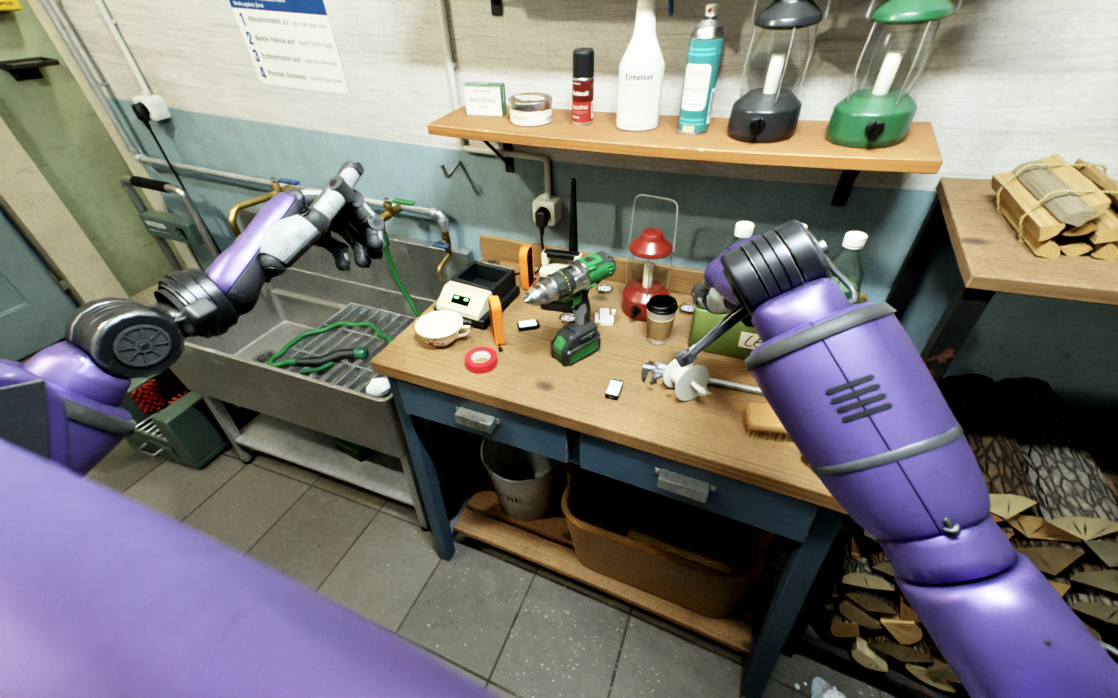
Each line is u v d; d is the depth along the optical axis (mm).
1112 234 728
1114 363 1093
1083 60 875
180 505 1912
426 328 1216
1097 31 854
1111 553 923
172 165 1810
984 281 738
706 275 806
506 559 1679
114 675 70
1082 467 962
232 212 1499
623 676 1420
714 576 1246
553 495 1635
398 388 1227
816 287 529
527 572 1643
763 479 890
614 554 1388
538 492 1543
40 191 2550
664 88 1101
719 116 1090
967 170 995
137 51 1645
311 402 1492
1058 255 755
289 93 1503
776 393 529
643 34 962
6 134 2426
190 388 1768
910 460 468
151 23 1562
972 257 773
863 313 491
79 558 85
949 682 1276
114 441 619
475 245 1544
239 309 708
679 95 1097
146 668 70
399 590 1620
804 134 970
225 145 1726
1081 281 713
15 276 2521
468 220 1501
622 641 1484
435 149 1409
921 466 467
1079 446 997
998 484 948
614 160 1227
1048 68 891
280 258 710
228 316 690
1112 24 846
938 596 470
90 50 1721
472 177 1412
